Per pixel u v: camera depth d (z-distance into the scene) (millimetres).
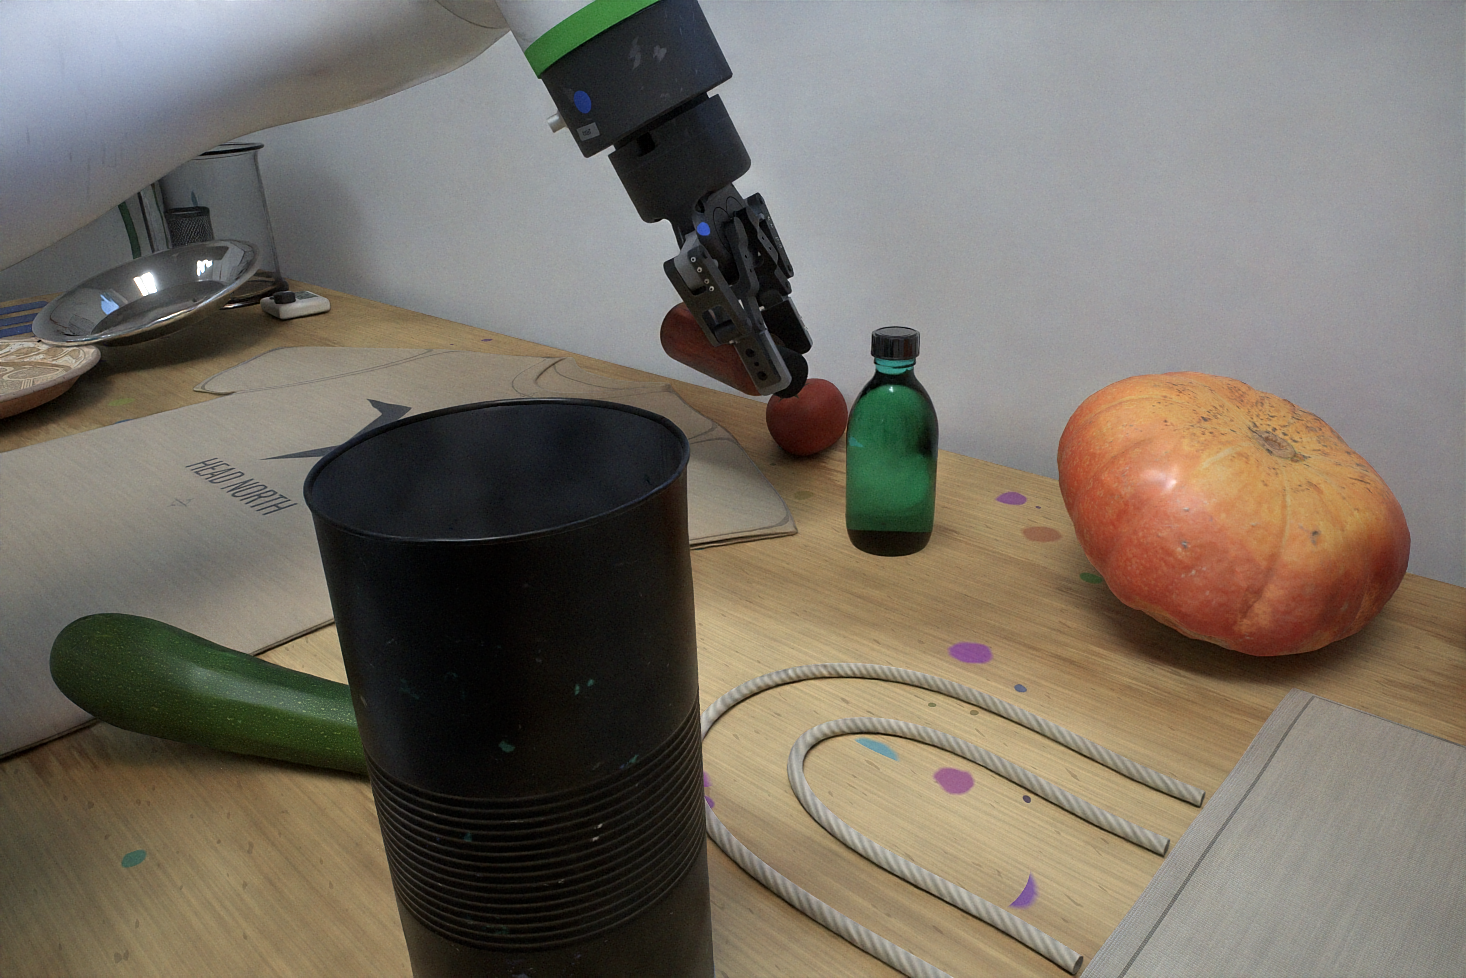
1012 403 780
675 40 554
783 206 873
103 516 735
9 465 837
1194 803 429
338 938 380
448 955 290
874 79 774
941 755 467
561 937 281
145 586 633
